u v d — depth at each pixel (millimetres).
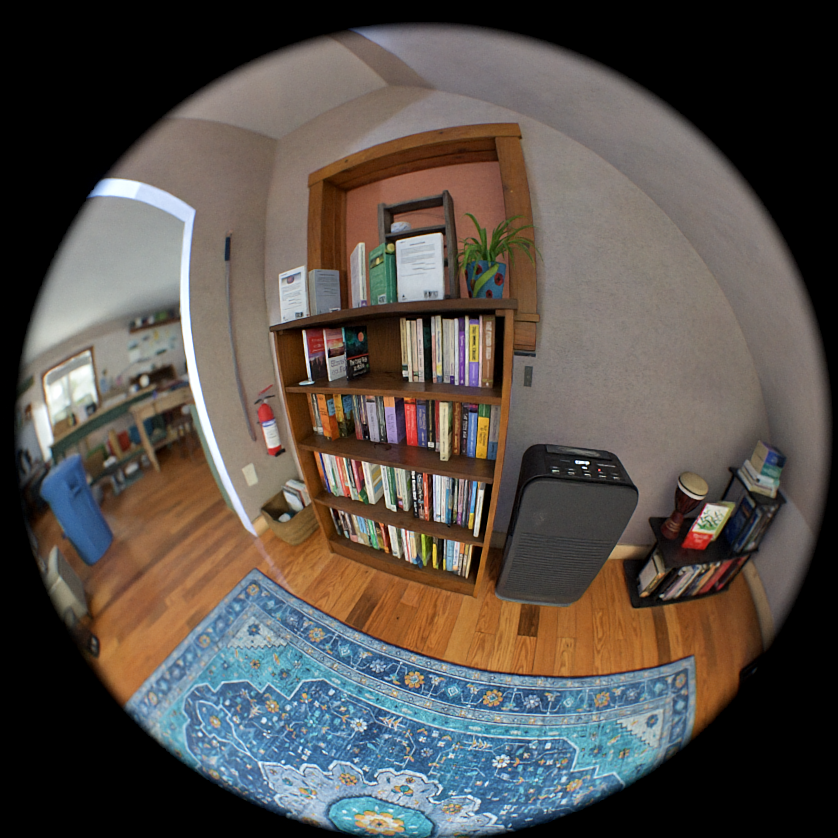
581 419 788
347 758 244
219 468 1022
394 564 959
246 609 733
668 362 575
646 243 440
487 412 672
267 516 1085
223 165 424
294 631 696
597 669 463
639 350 613
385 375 828
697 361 511
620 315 598
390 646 688
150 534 944
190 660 383
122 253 609
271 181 735
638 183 316
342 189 800
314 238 818
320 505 1015
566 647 597
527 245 608
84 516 446
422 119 450
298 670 542
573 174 426
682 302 463
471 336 598
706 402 537
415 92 348
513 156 455
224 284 797
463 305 483
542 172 466
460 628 760
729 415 485
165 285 1970
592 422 775
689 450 629
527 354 737
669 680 237
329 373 791
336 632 723
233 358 930
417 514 858
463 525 808
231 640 568
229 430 997
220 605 704
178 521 1143
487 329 574
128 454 1626
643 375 637
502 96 259
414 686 539
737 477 434
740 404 437
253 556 1033
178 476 1663
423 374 703
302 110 384
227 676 408
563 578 706
